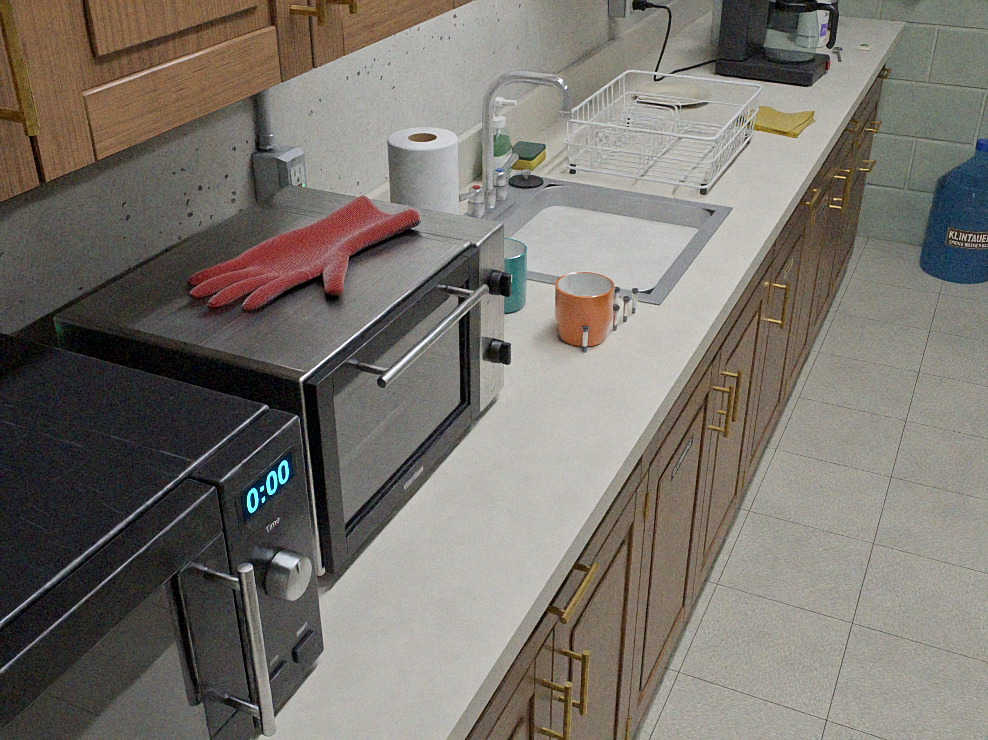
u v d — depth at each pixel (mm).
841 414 3165
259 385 1064
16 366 1001
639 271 1952
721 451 2248
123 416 926
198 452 879
